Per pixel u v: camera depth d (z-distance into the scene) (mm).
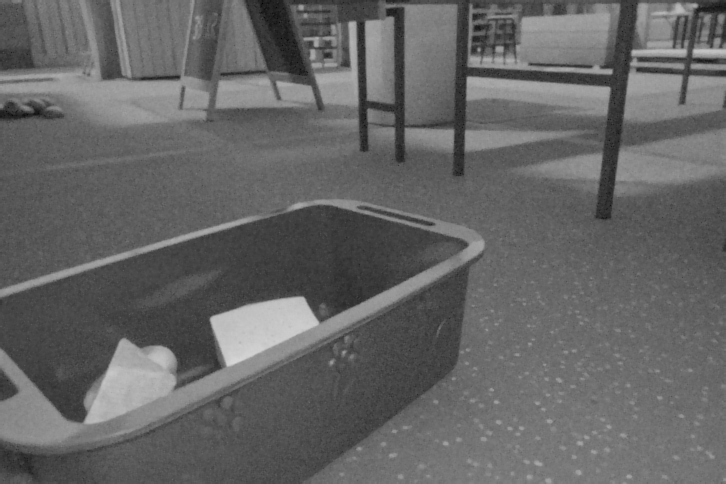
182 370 652
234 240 679
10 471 522
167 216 1251
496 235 1078
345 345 466
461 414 581
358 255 731
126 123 2635
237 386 375
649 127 2141
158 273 616
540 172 1531
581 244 1021
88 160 1855
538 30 5446
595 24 4911
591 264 935
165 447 370
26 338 527
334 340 459
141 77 5662
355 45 2299
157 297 620
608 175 1114
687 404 586
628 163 1601
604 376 637
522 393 612
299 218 740
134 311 603
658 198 1275
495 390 618
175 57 5281
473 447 535
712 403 587
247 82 4694
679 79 3887
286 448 452
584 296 826
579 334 725
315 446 478
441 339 586
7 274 965
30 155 1964
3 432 330
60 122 2731
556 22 5252
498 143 1930
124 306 594
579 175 1489
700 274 886
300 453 466
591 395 605
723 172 1476
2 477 516
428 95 2250
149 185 1518
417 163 1677
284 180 1528
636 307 789
